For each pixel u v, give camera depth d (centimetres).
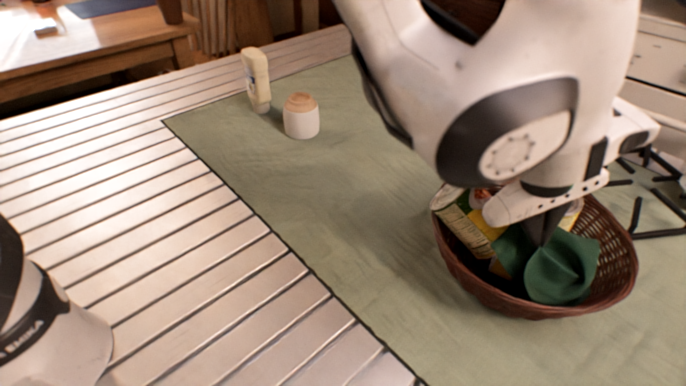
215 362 46.5
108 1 143.1
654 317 52.5
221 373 45.5
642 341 49.9
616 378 46.2
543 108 24.2
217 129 84.9
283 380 45.2
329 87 101.6
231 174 73.3
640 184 74.3
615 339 50.0
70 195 68.8
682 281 57.2
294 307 52.3
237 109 91.7
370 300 53.4
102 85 227.9
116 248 59.2
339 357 47.3
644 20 95.8
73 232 61.8
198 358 46.8
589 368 47.0
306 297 53.6
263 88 85.1
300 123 79.5
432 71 27.8
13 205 65.6
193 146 79.9
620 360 47.9
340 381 45.2
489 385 45.2
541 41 23.9
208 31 172.3
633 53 99.8
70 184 70.1
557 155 31.4
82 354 42.7
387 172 75.0
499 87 24.4
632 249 50.2
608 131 31.1
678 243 62.9
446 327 50.6
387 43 31.3
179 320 50.7
